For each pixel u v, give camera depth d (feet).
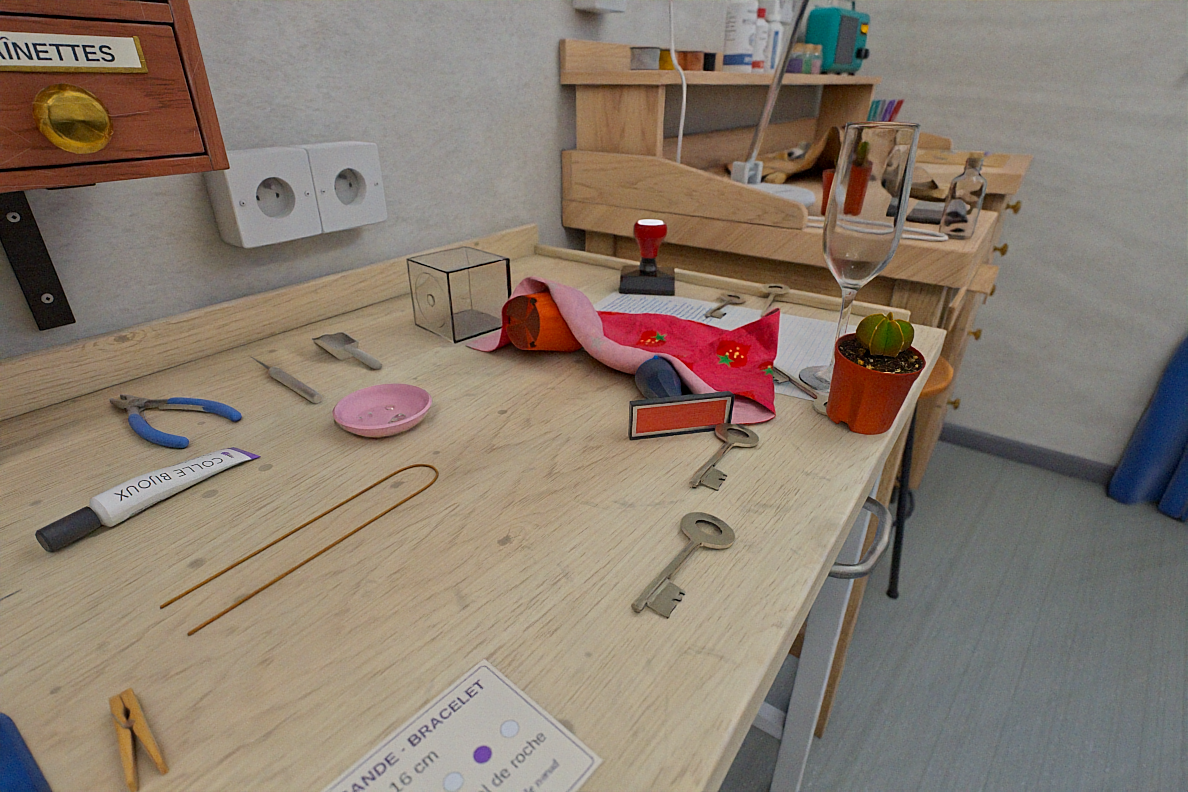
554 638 0.992
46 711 0.875
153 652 0.965
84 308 1.742
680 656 0.962
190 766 0.805
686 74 2.947
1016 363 6.275
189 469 1.340
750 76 3.524
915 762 3.671
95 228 1.714
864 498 1.447
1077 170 5.449
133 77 1.189
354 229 2.371
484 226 2.930
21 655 0.960
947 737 3.812
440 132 2.580
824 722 3.725
